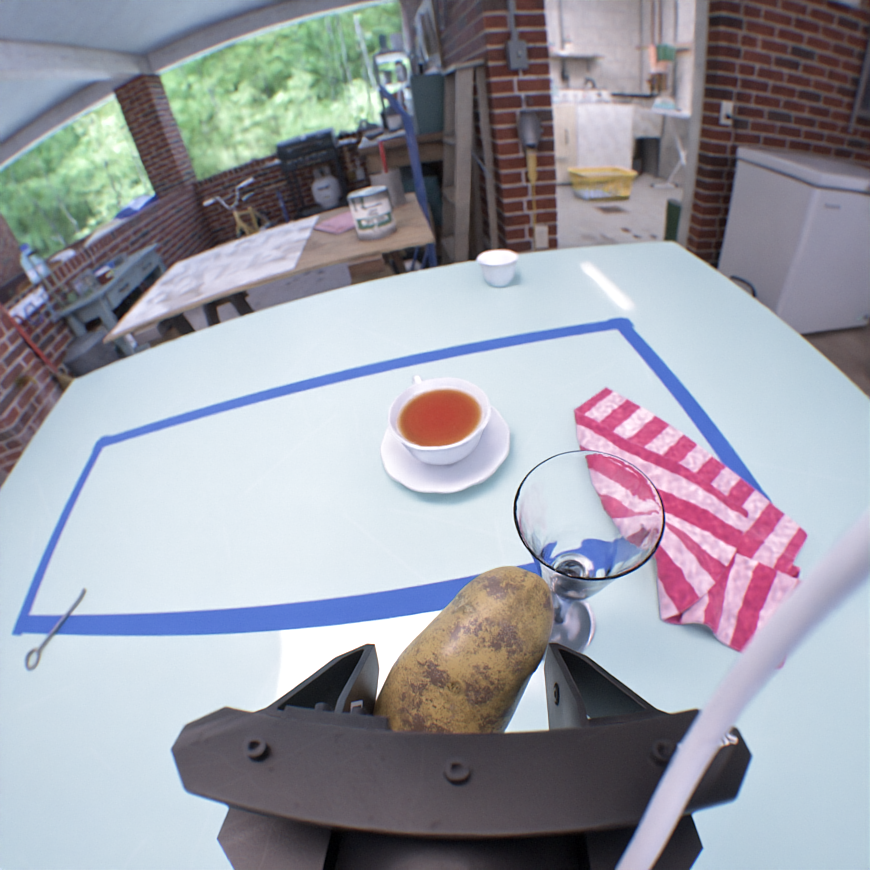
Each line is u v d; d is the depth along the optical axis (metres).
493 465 0.411
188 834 0.209
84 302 1.949
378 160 1.899
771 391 0.439
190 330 1.101
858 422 0.375
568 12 2.915
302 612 0.348
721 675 0.246
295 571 0.380
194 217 3.897
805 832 0.148
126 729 0.271
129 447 0.570
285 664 0.314
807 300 1.405
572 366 0.527
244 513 0.440
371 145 1.803
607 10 2.871
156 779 0.240
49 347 1.887
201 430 0.562
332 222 1.181
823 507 0.316
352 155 3.992
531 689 0.276
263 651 0.324
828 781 0.165
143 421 0.614
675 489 0.351
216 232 4.345
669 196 3.389
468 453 0.416
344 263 2.901
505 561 0.357
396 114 2.053
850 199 1.035
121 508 0.476
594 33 3.079
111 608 0.367
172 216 3.425
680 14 2.399
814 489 0.333
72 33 1.559
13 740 0.251
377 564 0.374
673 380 0.480
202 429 0.563
